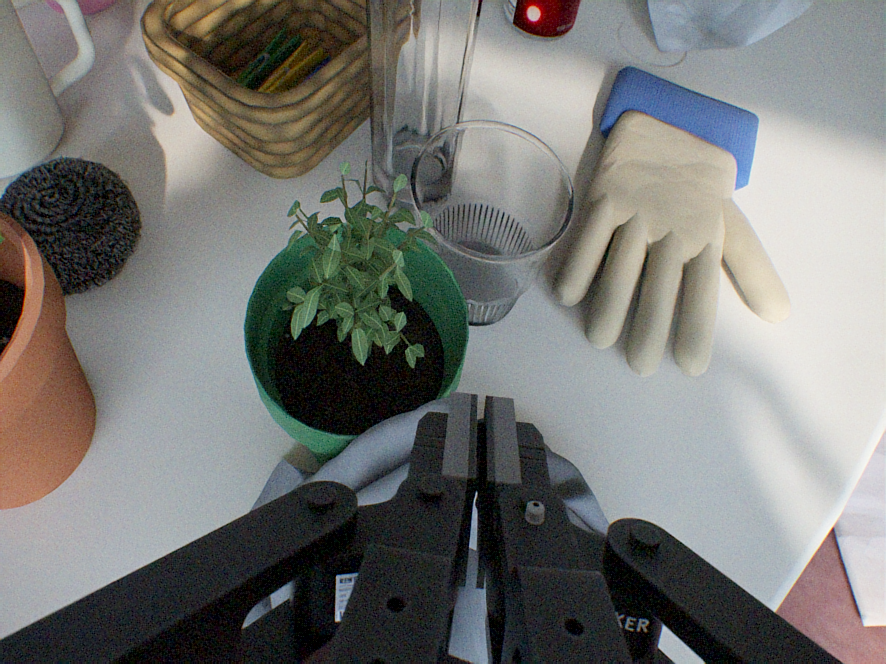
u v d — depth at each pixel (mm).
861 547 1085
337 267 209
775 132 491
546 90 485
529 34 509
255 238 384
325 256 196
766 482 341
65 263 332
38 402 247
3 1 334
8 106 355
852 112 517
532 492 102
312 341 281
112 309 349
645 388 362
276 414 241
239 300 361
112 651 68
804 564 322
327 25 473
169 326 347
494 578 103
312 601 95
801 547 324
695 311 366
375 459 204
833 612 1033
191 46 403
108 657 68
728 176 424
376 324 227
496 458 116
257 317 266
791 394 371
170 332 346
